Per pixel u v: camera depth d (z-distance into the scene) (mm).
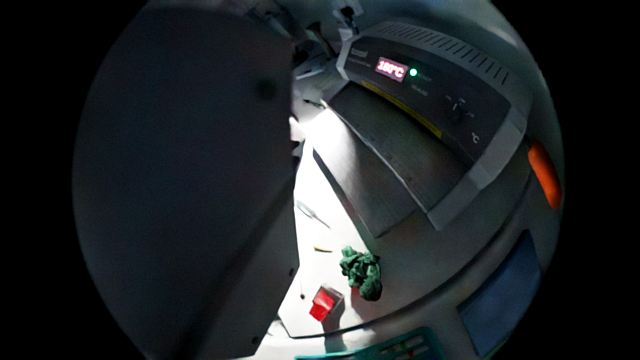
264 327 53
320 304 195
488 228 140
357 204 245
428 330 119
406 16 180
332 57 507
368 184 245
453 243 175
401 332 155
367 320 198
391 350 130
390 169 242
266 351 254
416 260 202
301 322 256
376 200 230
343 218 299
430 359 80
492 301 66
